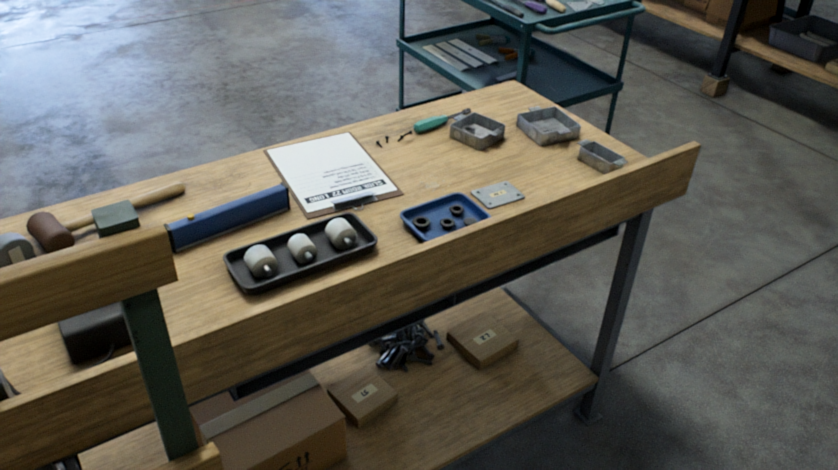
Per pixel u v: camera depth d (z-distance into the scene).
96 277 0.724
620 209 1.548
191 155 3.354
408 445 1.834
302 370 1.389
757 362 2.371
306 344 1.220
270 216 1.500
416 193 1.586
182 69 4.125
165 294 1.299
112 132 3.513
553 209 1.410
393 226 1.484
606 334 1.947
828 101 3.987
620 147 1.774
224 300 1.289
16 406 0.965
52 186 3.116
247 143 3.457
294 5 5.033
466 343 2.080
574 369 2.059
